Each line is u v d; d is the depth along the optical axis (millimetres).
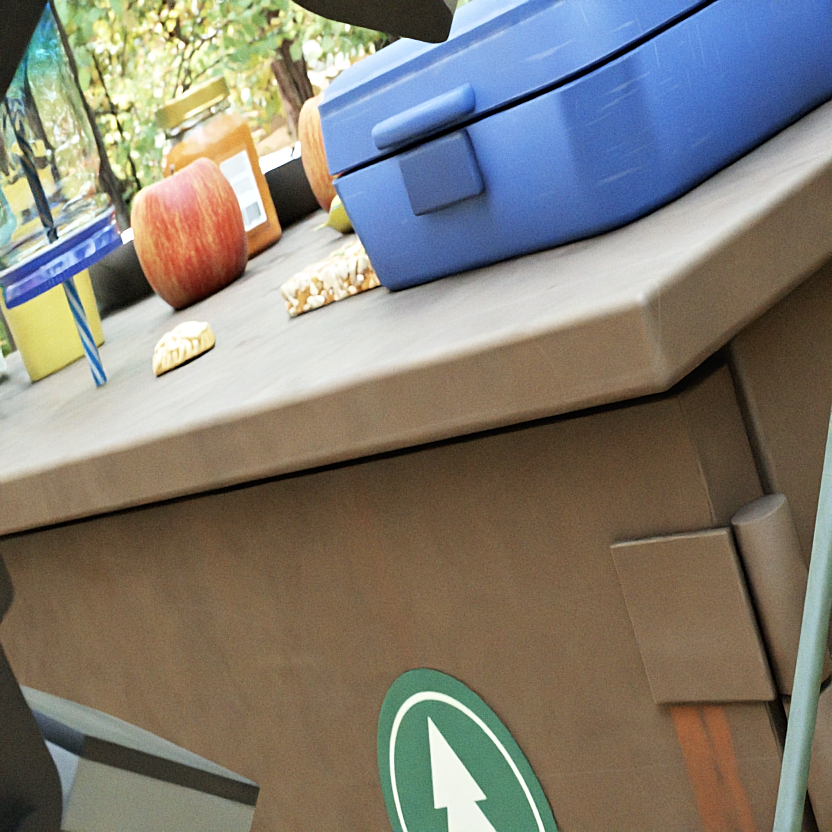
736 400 554
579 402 535
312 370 670
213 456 702
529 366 546
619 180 612
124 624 861
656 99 608
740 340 551
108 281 1546
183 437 715
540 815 654
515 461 605
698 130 619
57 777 151
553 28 606
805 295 571
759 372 555
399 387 598
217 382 773
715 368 550
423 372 586
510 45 626
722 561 541
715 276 522
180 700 841
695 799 588
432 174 684
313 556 717
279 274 1101
